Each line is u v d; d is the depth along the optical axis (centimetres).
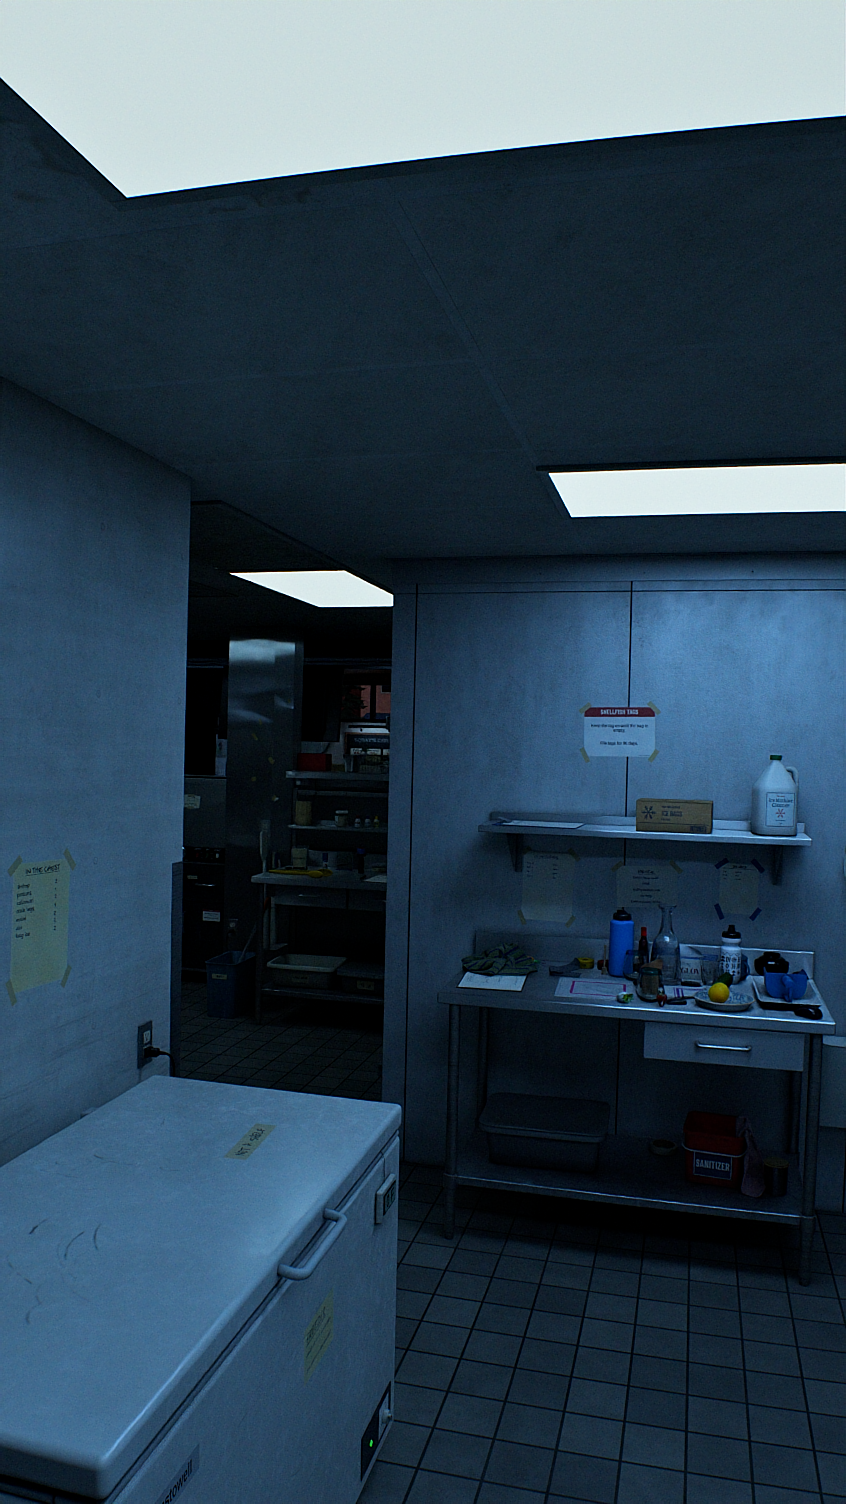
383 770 656.9
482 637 406.8
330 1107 238.1
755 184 129.4
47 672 226.6
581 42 101.7
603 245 147.6
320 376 205.8
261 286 164.2
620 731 393.2
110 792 253.0
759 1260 338.5
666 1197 335.6
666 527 341.0
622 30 99.6
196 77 108.7
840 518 319.0
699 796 386.6
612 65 105.2
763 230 141.3
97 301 170.6
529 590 402.1
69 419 231.1
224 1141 215.8
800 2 94.3
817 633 375.5
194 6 97.4
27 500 217.5
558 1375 273.6
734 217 138.1
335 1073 526.0
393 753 416.3
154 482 269.1
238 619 641.6
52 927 230.6
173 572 280.6
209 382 210.3
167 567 277.3
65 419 229.7
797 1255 341.9
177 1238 172.6
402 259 153.9
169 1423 133.9
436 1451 241.8
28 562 218.7
